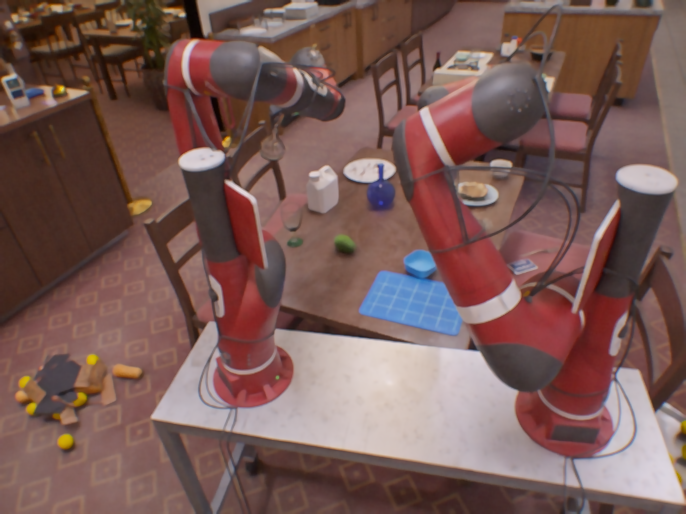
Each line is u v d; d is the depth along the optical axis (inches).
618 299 33.50
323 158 159.97
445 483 69.59
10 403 85.11
